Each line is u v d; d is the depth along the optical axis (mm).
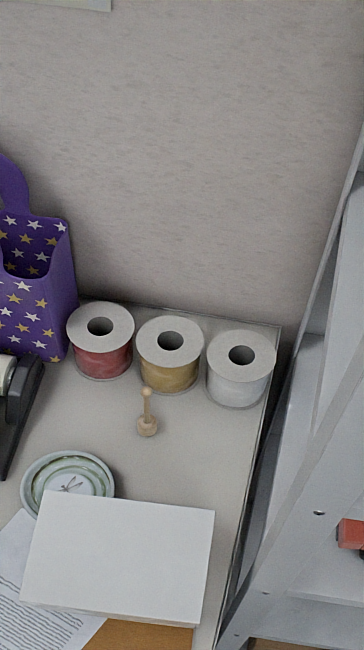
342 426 441
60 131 778
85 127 767
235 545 867
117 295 1031
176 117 733
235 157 766
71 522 785
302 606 1162
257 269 923
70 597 744
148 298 1024
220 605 831
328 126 707
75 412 951
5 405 931
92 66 695
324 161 747
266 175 780
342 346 639
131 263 961
